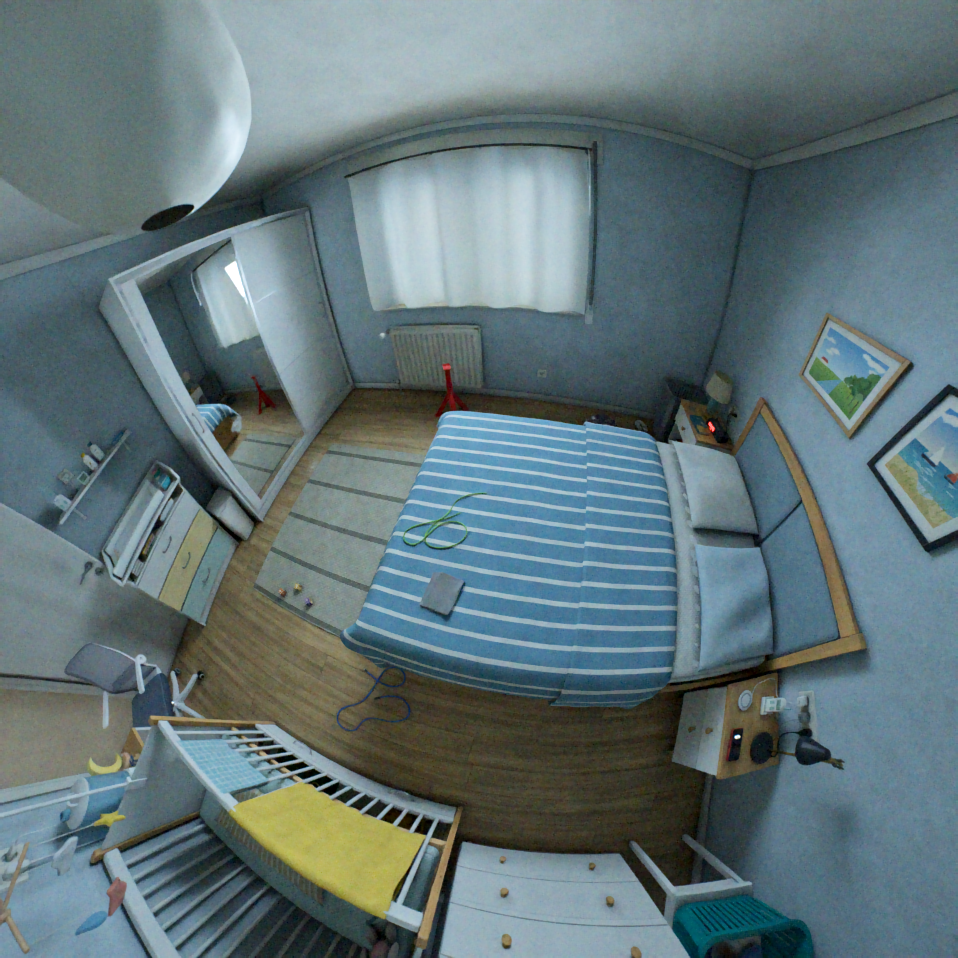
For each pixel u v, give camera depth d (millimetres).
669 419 2127
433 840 447
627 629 930
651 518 1233
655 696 1085
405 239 1654
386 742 1044
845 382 451
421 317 2362
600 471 1437
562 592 1094
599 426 1662
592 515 1281
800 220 408
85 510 610
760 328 1063
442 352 2456
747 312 1168
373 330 2542
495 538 1273
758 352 1144
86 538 601
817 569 547
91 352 528
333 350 2674
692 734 688
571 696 832
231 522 1730
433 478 1514
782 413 968
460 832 629
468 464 1555
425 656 969
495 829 639
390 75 345
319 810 412
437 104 640
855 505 416
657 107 411
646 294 1697
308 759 778
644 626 923
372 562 1805
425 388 2963
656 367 2141
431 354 2494
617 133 743
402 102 568
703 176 738
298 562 1798
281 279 1672
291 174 1118
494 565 1193
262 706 1059
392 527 1971
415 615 1073
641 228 1293
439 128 944
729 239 1005
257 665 1257
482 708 1204
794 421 859
